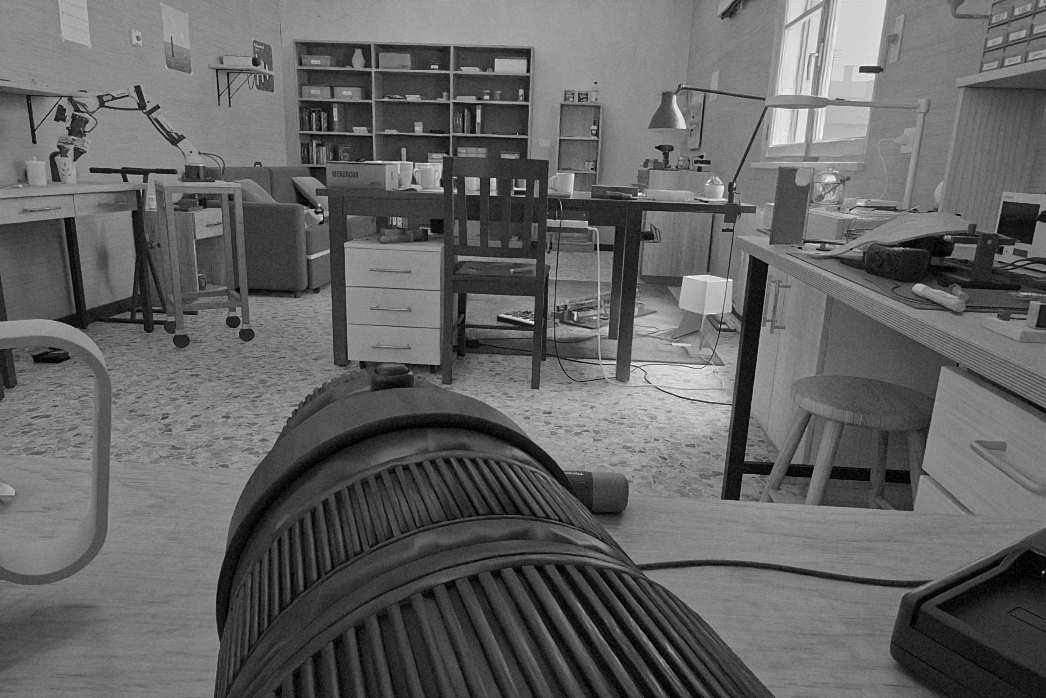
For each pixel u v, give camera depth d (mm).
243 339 3497
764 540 295
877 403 1486
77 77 3574
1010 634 208
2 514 293
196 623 230
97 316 3802
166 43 4323
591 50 7222
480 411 156
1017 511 661
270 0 5729
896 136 2414
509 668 74
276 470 142
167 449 2220
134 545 274
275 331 3731
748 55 4607
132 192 3395
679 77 7232
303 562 108
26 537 277
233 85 5189
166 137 3291
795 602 254
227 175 4642
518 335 3783
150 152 4220
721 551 286
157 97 4261
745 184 4507
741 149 4666
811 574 271
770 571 273
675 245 5518
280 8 7317
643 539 293
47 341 208
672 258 5545
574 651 75
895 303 911
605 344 3668
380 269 2885
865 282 1061
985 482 713
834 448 1465
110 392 220
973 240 1038
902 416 1404
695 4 6899
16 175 3216
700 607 249
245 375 2981
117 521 291
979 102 1629
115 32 3847
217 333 3646
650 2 7074
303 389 2832
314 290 4776
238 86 5266
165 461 2134
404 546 100
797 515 318
